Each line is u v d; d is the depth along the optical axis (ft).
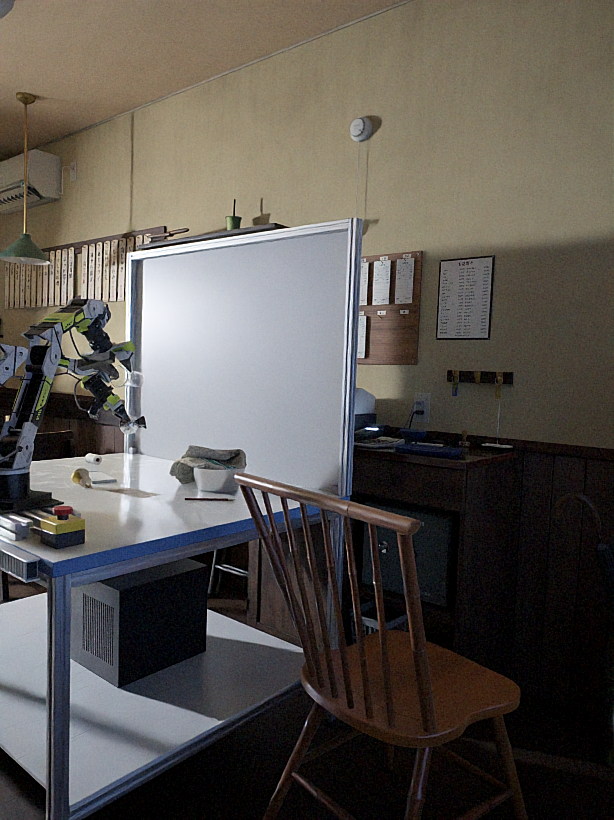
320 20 8.793
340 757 6.177
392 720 4.148
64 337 14.003
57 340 5.459
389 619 8.497
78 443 13.775
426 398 8.224
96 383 7.033
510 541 7.492
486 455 6.890
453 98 7.863
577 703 7.140
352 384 6.463
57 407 14.165
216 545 5.195
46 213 14.325
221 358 7.795
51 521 4.393
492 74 7.532
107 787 4.543
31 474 7.109
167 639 6.302
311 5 8.438
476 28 7.641
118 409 6.933
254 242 7.308
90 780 4.588
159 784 5.686
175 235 11.419
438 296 8.064
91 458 7.917
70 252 13.583
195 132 10.978
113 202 12.627
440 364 8.100
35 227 14.668
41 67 10.511
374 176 8.647
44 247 14.433
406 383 8.432
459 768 6.072
